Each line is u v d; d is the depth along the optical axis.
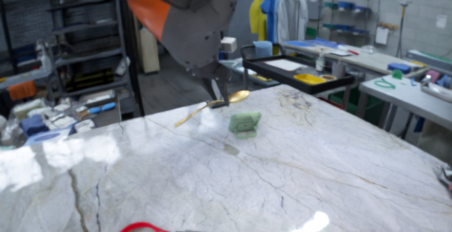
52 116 1.027
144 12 0.285
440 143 1.141
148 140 0.580
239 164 0.487
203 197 0.400
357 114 1.196
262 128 0.626
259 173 0.457
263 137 0.584
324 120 0.657
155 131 0.623
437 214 0.293
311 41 2.567
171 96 3.302
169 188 0.420
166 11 0.277
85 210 0.354
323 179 0.427
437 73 2.079
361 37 3.607
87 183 0.421
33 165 0.459
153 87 3.715
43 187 0.394
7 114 2.186
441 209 0.300
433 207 0.310
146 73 4.374
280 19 2.566
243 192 0.409
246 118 0.564
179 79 4.069
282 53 1.770
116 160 0.499
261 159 0.500
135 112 2.657
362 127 0.608
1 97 2.171
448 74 1.977
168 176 0.453
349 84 1.248
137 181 0.436
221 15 0.289
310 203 0.373
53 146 0.544
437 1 2.182
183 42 0.333
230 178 0.446
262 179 0.440
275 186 0.420
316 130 0.606
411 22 2.671
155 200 0.390
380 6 3.072
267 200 0.388
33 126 0.788
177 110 0.748
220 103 0.762
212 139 0.582
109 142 0.570
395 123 2.361
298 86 1.144
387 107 1.387
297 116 0.687
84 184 0.417
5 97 2.205
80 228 0.315
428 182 0.371
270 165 0.479
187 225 0.341
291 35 2.773
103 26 2.547
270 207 0.373
